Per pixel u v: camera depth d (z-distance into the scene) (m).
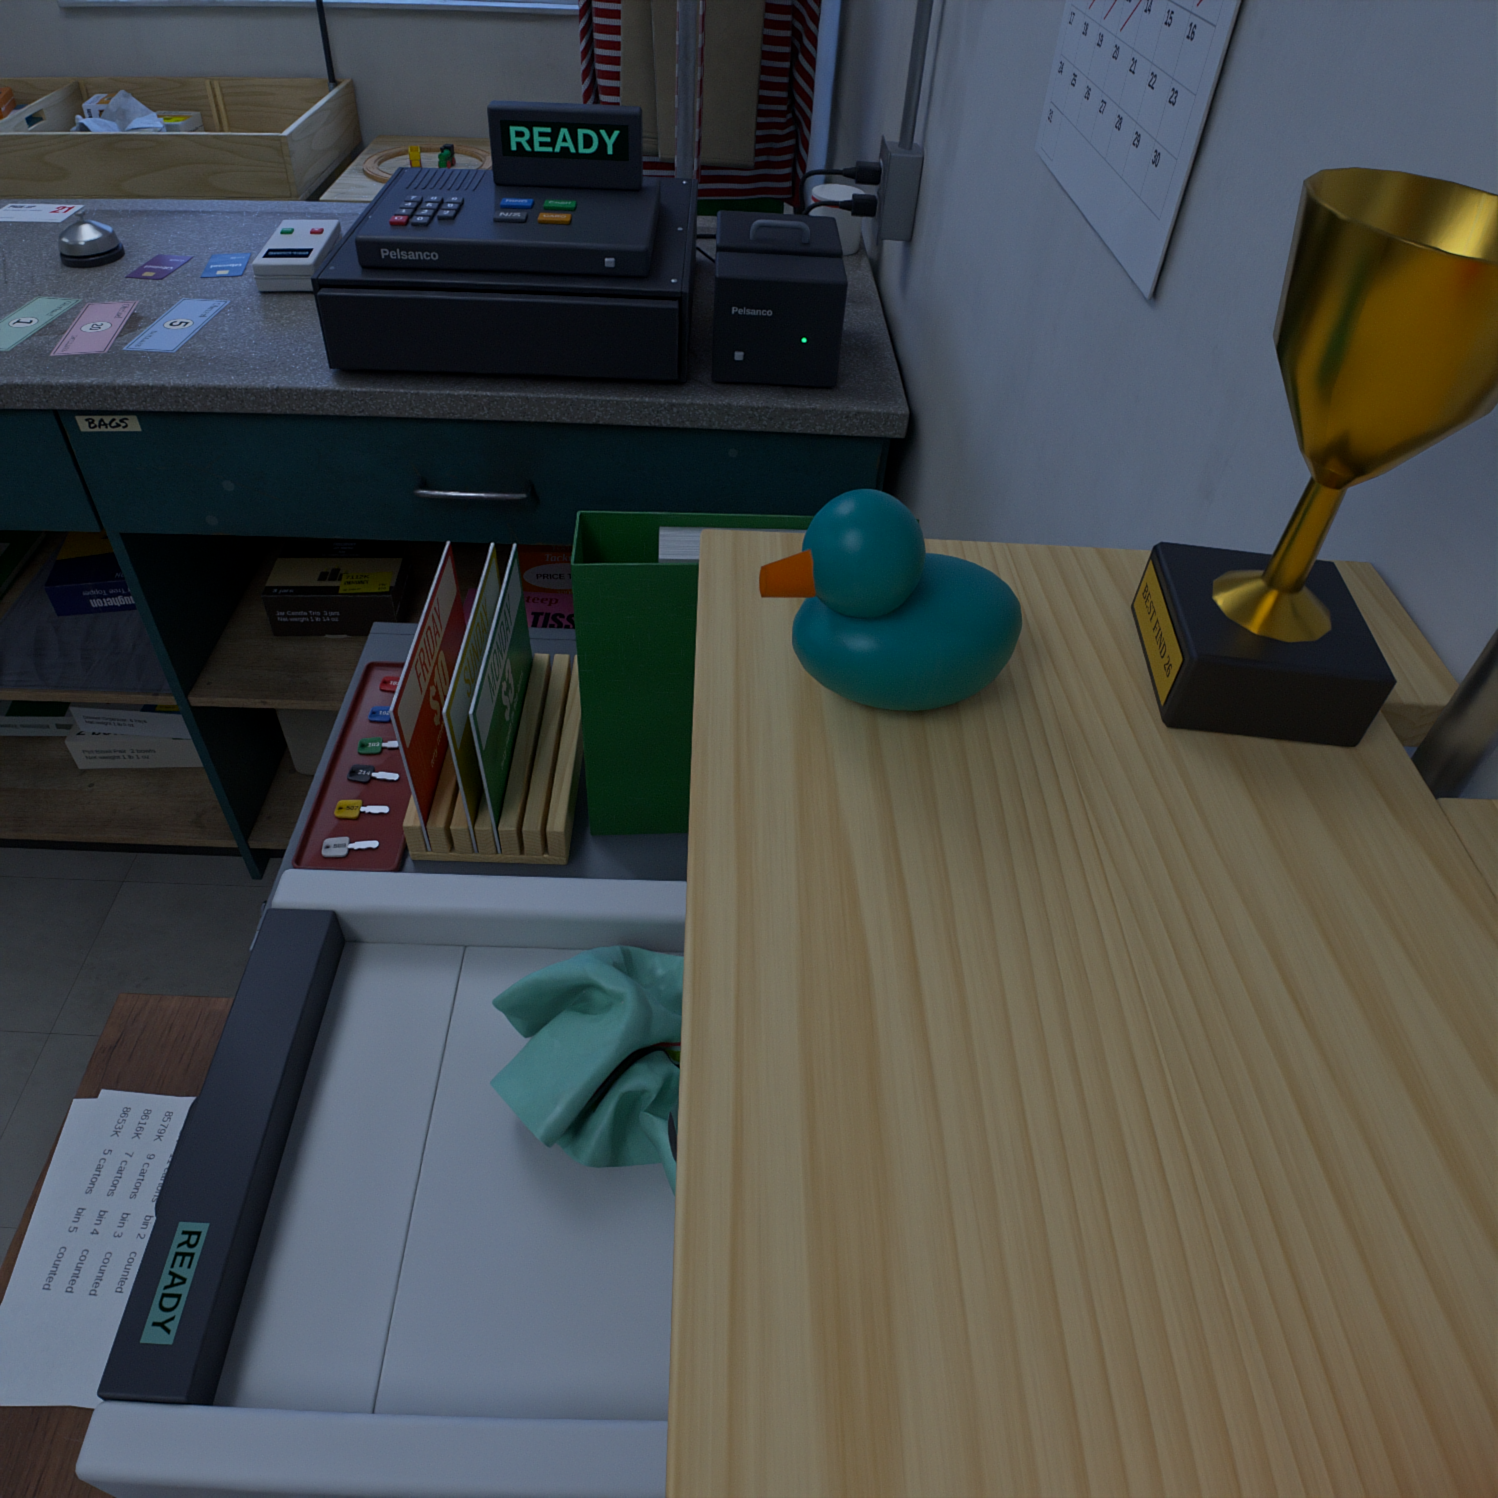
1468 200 0.250
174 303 1.313
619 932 0.699
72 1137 0.757
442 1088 0.633
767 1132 0.214
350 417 1.214
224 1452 0.460
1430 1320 0.192
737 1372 0.182
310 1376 0.516
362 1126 0.613
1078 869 0.268
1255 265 0.472
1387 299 0.222
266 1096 0.586
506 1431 0.476
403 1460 0.464
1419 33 0.353
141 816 1.801
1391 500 0.373
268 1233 0.565
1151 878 0.268
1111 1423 0.178
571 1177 0.600
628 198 1.240
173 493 1.279
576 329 1.142
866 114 1.750
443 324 1.135
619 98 2.141
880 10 1.620
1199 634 0.296
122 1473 0.451
